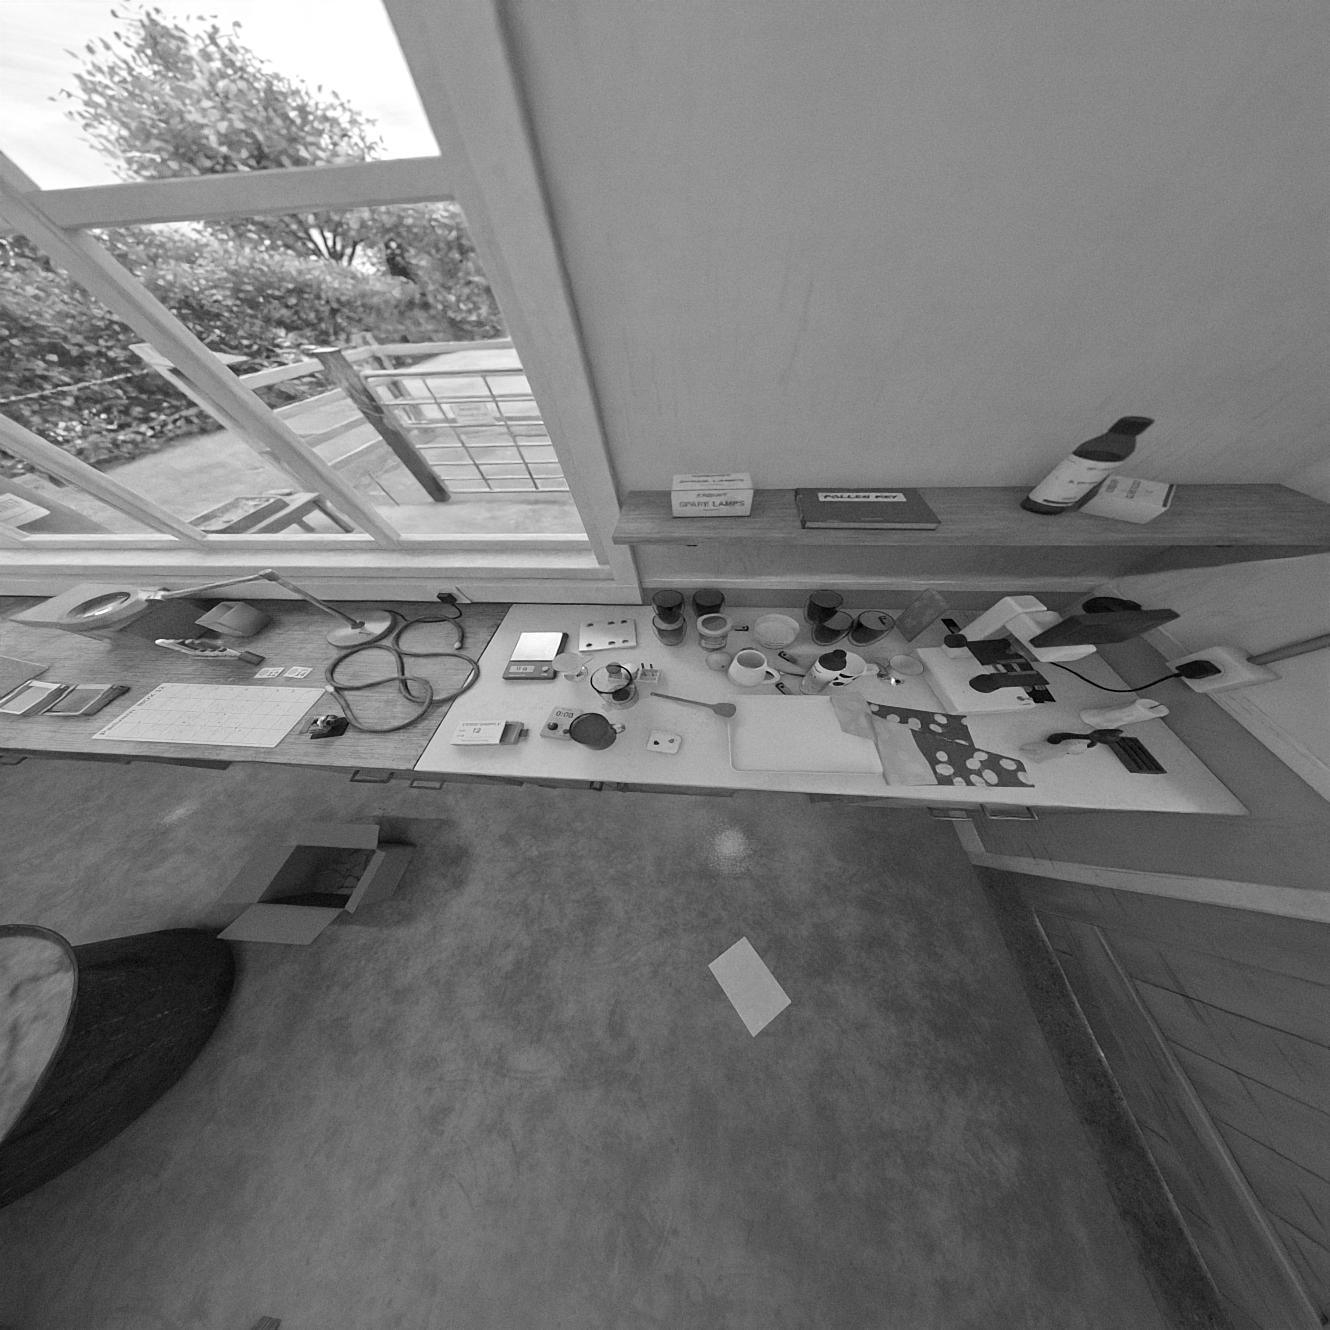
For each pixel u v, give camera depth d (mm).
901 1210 788
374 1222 805
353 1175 849
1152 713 634
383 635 989
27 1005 771
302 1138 889
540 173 340
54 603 912
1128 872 777
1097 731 625
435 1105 916
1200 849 669
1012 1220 775
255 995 1073
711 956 1090
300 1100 931
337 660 931
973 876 1200
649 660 896
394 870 1238
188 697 873
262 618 1043
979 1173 816
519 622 1014
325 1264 773
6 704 871
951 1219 779
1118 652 814
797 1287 734
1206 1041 738
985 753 683
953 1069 920
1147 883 744
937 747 702
